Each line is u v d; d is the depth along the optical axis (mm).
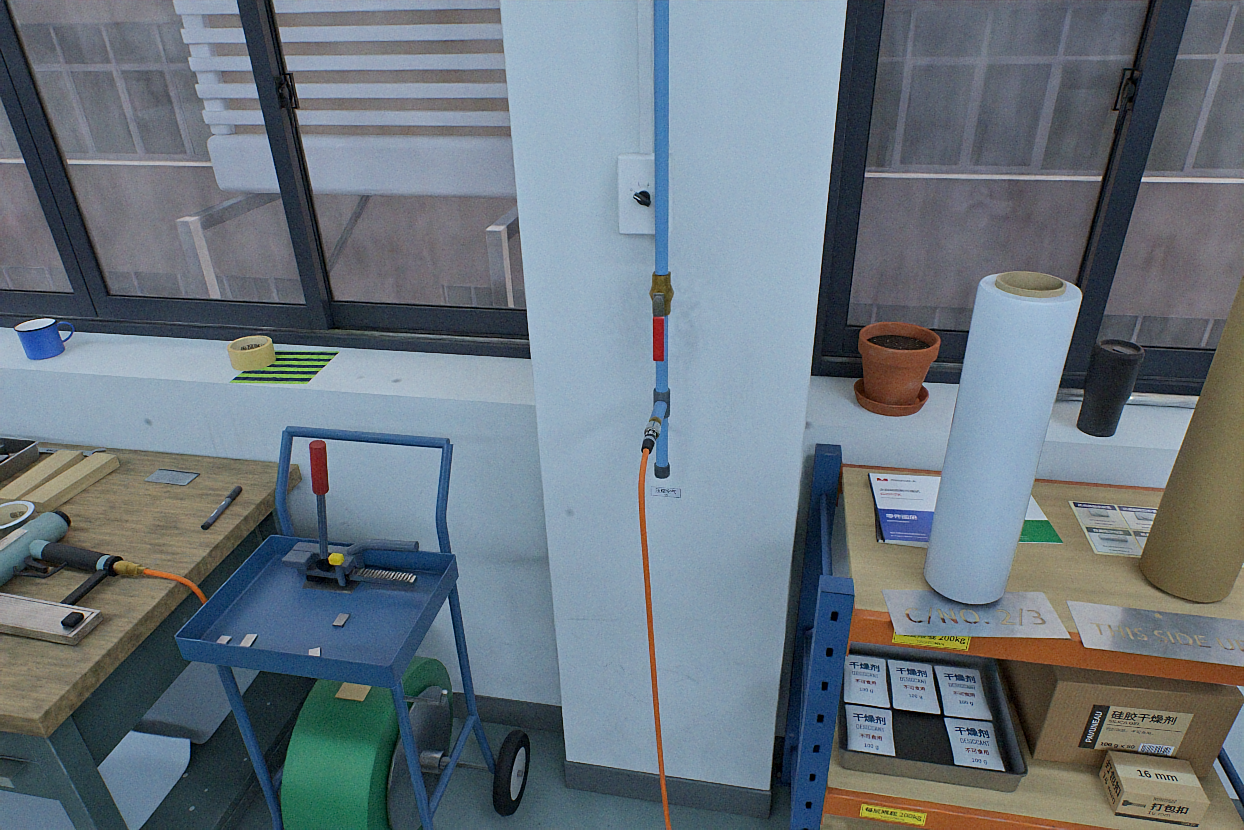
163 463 1891
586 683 1839
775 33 1131
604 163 1263
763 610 1638
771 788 1910
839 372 1774
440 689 1764
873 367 1593
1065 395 1646
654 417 1323
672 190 1248
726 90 1178
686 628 1701
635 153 1238
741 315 1342
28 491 1752
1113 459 1514
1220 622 1186
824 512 1542
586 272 1357
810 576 1704
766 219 1258
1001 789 1413
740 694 1764
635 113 1218
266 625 1459
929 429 1569
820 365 1775
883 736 1502
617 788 1992
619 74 1196
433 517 1903
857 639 1240
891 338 1644
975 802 1401
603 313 1387
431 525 1916
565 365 1450
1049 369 1036
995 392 1063
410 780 1640
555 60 1203
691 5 1134
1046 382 1045
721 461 1486
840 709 1583
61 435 2004
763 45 1141
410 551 1502
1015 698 1575
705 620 1680
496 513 1861
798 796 1436
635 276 1344
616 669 1799
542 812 1976
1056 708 1408
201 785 1853
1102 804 1392
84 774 1391
